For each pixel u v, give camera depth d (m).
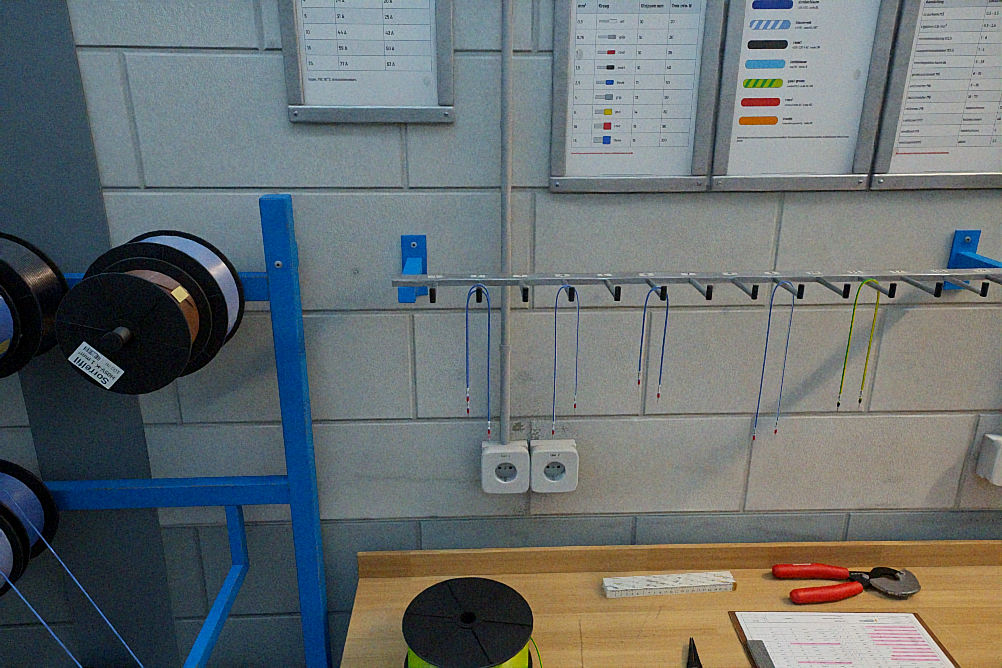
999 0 1.108
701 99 1.127
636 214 1.192
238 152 1.134
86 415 1.258
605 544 1.395
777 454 1.348
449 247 1.197
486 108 1.129
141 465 1.293
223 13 1.071
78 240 1.162
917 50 1.125
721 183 1.169
